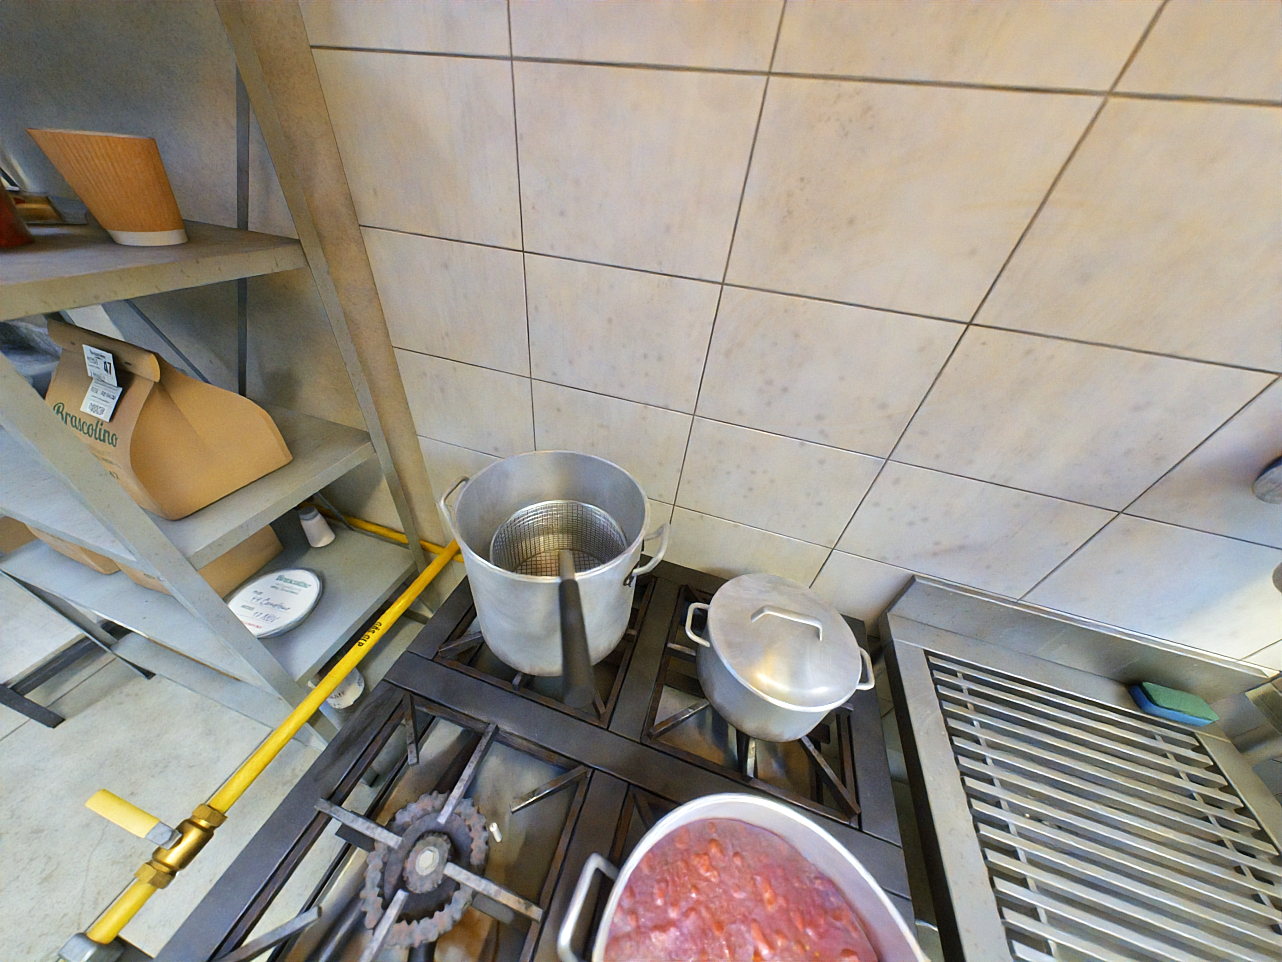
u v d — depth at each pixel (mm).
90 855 985
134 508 506
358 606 945
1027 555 633
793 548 767
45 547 998
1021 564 644
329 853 1023
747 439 667
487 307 675
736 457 692
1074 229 417
